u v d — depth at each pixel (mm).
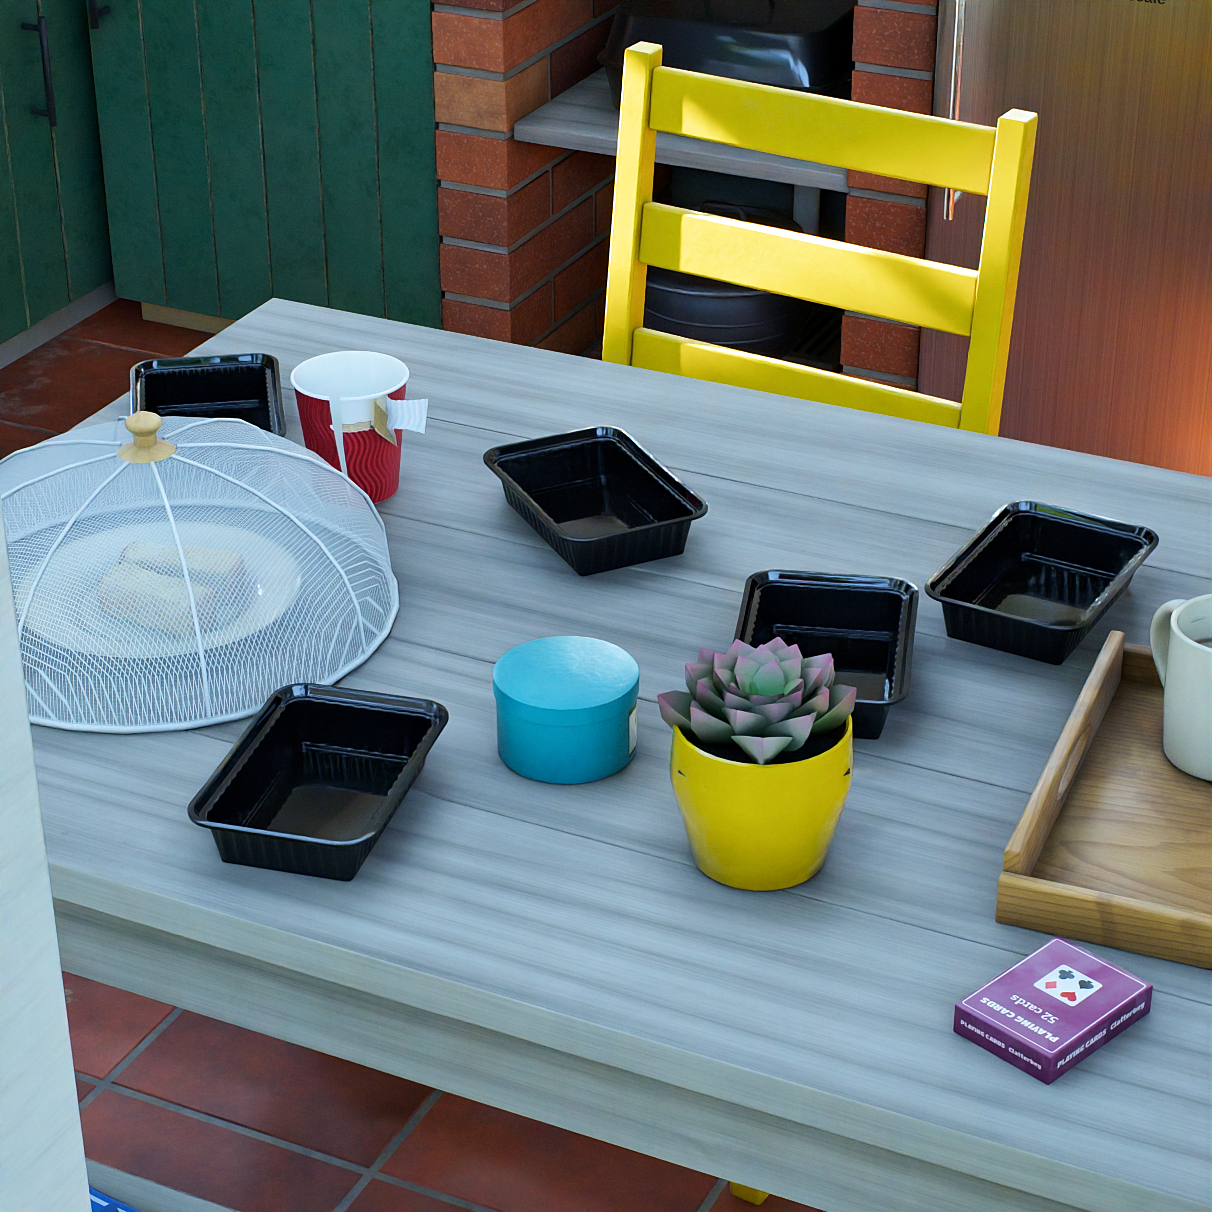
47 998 1306
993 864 1626
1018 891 1556
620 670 1713
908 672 1750
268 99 3921
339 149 3905
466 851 1640
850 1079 1448
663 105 2557
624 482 2058
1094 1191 1389
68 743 1751
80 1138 1362
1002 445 2137
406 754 1727
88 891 1630
